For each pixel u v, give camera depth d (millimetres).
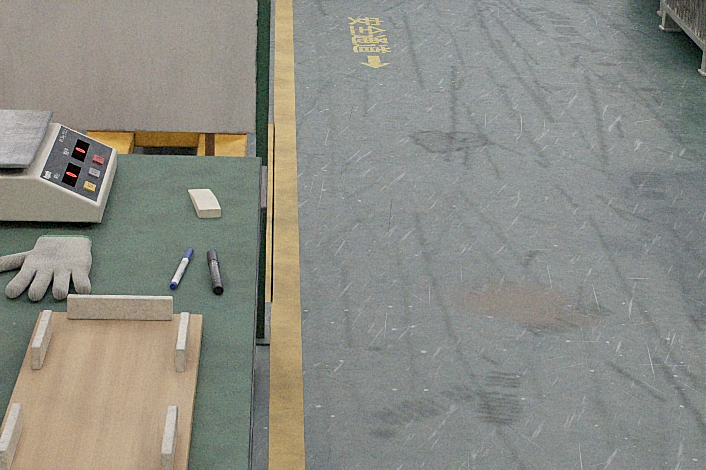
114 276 2494
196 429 2042
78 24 4118
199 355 2231
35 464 1906
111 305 2290
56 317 2299
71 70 4156
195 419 2067
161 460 1878
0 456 1868
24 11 4102
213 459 1971
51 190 2647
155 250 2600
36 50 4136
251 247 2626
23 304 2383
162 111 4200
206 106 4200
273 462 3785
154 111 4200
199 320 2306
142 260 2558
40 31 4120
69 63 4150
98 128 4209
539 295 4766
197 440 2015
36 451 1936
